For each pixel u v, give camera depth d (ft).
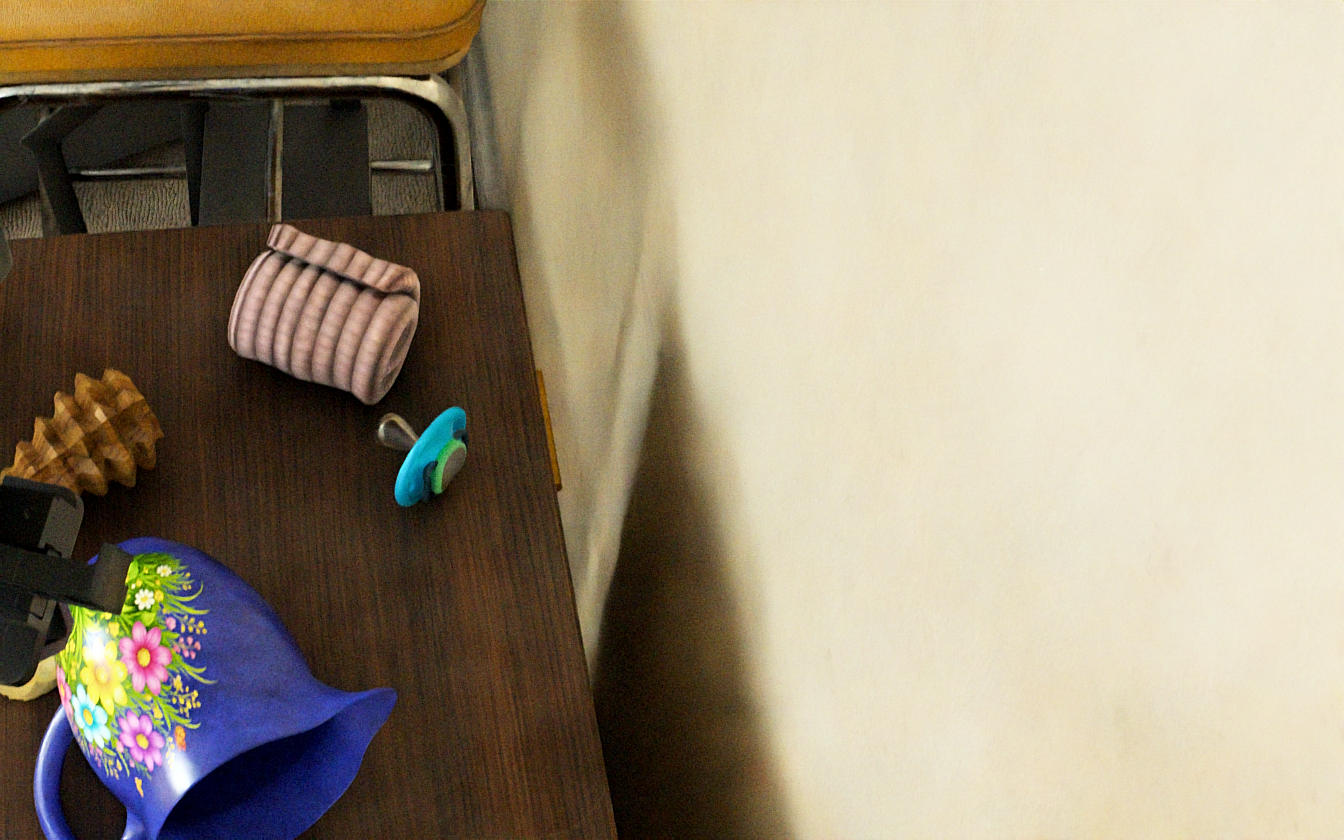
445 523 2.690
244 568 2.591
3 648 1.589
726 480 2.846
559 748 2.500
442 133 3.190
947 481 1.895
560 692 2.552
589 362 4.011
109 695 2.129
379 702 2.211
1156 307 1.407
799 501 2.451
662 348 3.249
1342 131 1.124
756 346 2.616
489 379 2.860
